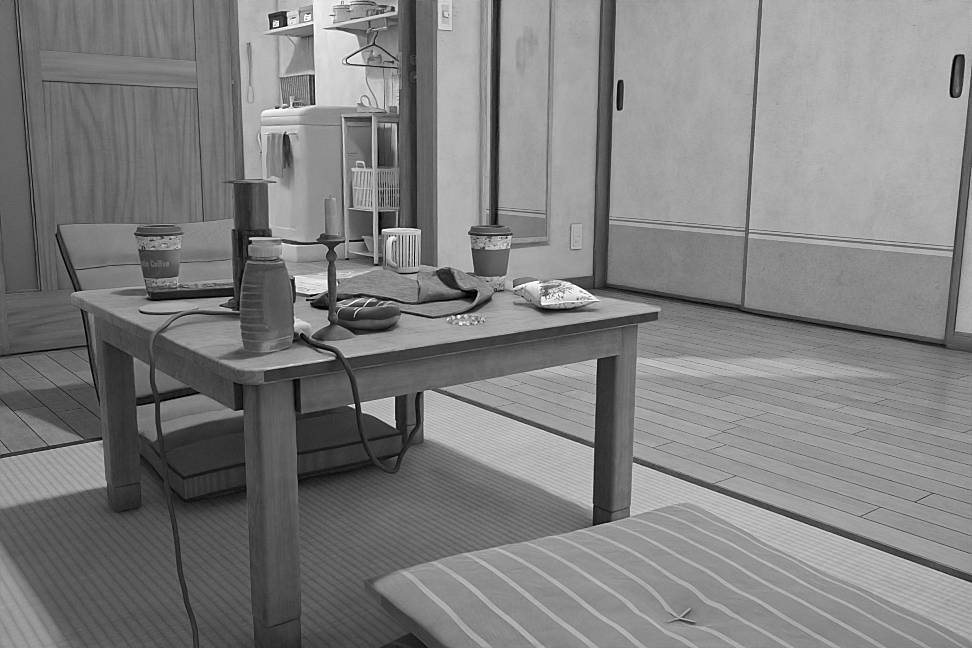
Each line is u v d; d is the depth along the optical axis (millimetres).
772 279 3737
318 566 1472
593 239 4473
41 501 1730
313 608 1338
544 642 999
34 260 2946
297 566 1196
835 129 3454
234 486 1740
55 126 2919
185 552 1519
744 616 1057
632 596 1097
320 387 1168
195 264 2369
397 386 1242
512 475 1894
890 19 3247
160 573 1443
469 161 3935
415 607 1098
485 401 2463
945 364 2952
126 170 3075
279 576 1181
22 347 2950
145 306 1472
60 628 1275
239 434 1838
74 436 2131
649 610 1075
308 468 1825
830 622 1043
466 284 1591
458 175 3910
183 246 2370
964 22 3055
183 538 1573
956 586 1426
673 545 1240
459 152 3895
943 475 1930
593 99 4336
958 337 3159
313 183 5519
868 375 2795
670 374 2783
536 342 1391
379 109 5300
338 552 1524
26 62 2838
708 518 1361
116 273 2235
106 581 1415
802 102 3548
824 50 3454
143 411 1996
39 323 2971
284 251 5523
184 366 1287
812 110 3519
